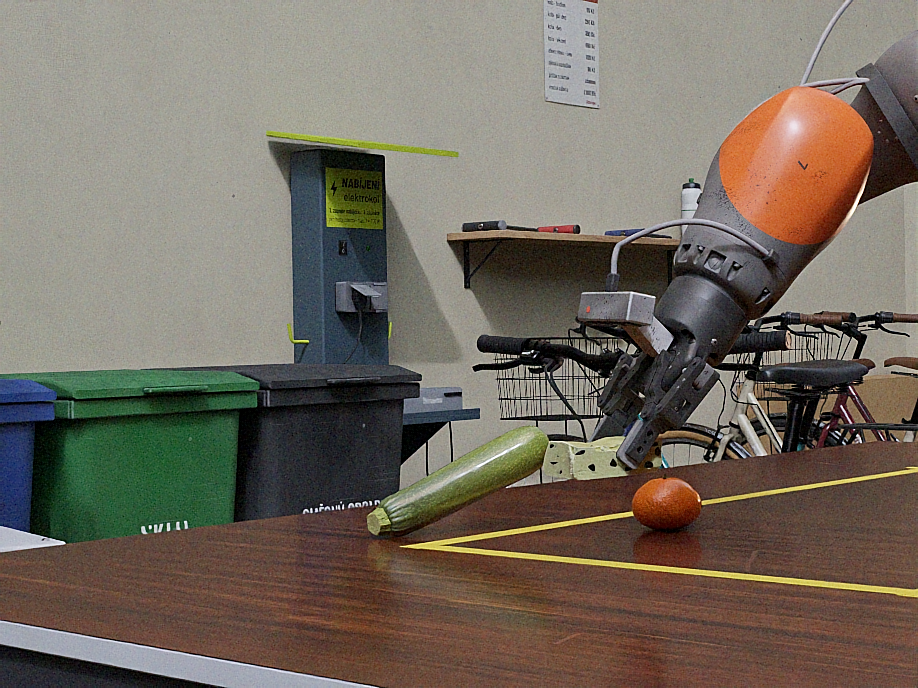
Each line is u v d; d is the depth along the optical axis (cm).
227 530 169.9
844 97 707.8
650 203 599.5
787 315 540.0
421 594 126.3
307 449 388.3
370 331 469.5
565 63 562.1
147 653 107.6
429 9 511.5
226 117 450.1
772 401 627.8
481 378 528.7
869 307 723.2
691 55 620.1
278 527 171.7
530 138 548.1
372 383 400.8
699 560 141.9
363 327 467.4
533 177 549.2
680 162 614.1
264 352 459.7
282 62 465.6
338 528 169.8
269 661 101.6
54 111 408.7
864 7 721.7
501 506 188.1
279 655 103.4
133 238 426.4
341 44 483.0
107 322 420.1
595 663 99.2
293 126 468.5
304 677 97.9
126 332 424.5
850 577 130.9
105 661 110.5
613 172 582.7
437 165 513.8
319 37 476.4
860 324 716.9
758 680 93.6
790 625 110.5
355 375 398.5
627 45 589.5
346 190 462.7
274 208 462.9
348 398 395.8
